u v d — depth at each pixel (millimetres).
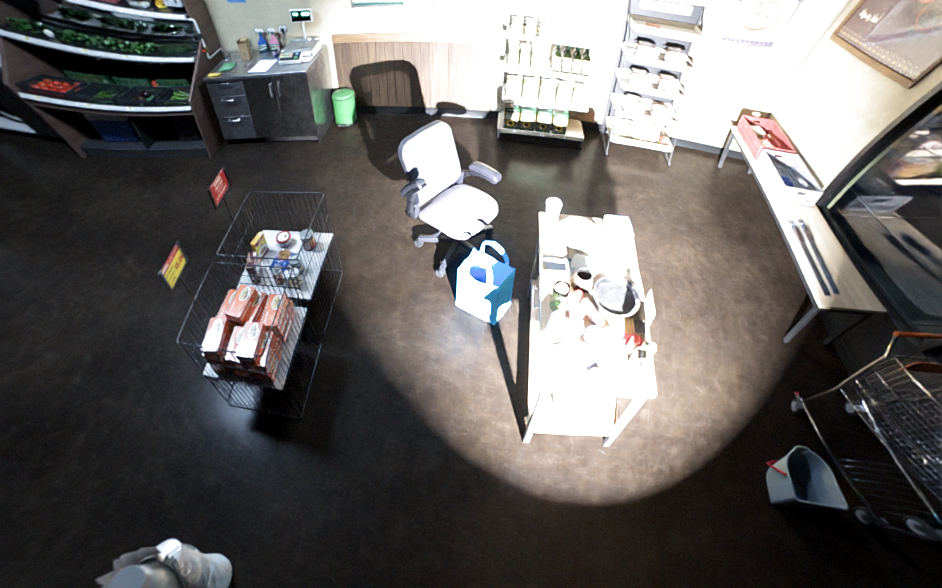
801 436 2855
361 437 2888
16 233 3929
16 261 3709
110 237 3923
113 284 3567
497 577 2380
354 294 3551
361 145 4688
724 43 3879
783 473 2473
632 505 2627
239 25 4180
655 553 2432
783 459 2565
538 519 2595
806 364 3217
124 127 4591
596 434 2708
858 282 3036
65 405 2879
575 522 2577
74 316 3350
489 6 3952
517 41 4034
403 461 2805
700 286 3675
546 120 4515
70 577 2292
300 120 4488
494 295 3185
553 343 2391
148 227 4004
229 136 4657
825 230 3388
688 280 3710
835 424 2910
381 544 2483
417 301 3525
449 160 3438
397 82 4729
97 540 2384
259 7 4026
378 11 4060
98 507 2485
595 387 2244
